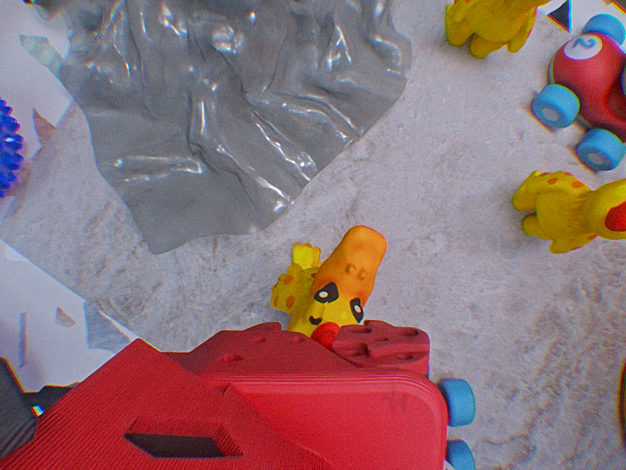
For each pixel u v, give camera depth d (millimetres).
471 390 247
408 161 268
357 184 267
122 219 262
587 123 261
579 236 208
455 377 271
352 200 267
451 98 269
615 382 277
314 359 73
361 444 67
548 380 274
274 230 266
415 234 269
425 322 270
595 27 248
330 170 267
